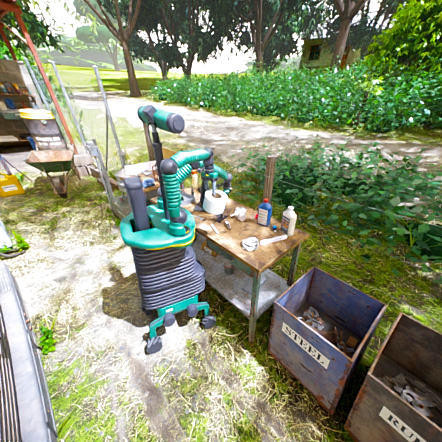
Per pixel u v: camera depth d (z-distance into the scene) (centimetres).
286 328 158.7
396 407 120.6
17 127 682.9
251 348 193.4
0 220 337.0
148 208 175.3
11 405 102.2
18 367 127.2
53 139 589.9
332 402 152.2
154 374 178.9
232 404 163.9
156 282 167.8
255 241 170.9
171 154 289.9
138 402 166.1
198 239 273.5
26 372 125.0
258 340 198.9
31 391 118.2
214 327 207.9
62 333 209.0
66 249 305.0
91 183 490.9
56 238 325.0
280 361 178.3
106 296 239.5
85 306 230.4
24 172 529.3
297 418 159.5
